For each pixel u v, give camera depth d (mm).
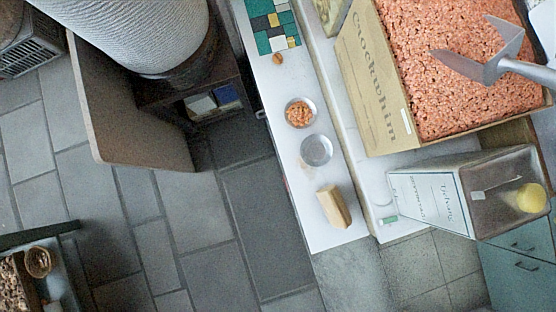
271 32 845
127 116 836
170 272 1503
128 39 576
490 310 1417
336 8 625
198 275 1501
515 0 481
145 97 935
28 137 1553
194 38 728
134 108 913
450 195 467
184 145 1459
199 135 1551
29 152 1547
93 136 614
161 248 1512
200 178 1536
